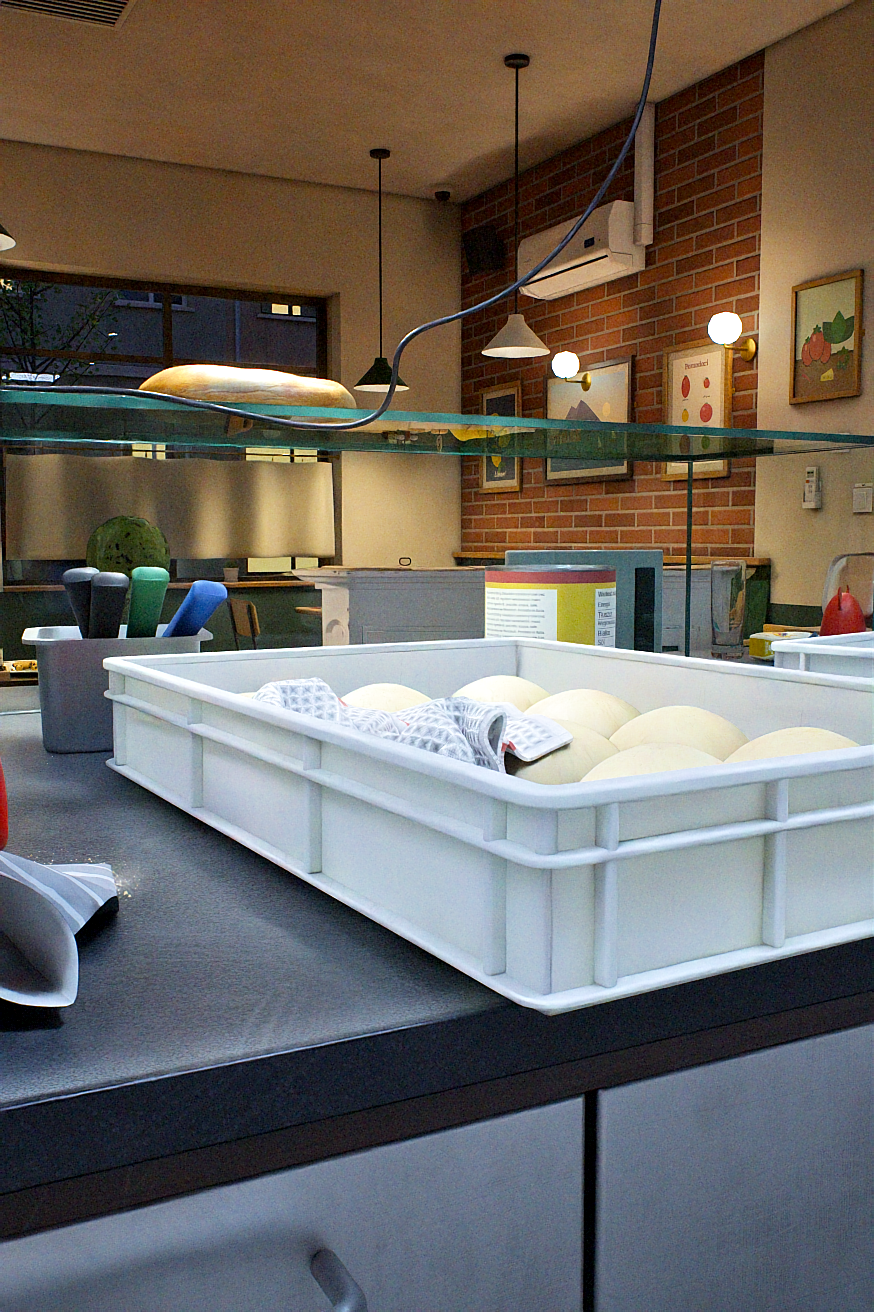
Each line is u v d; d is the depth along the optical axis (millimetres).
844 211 4418
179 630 1066
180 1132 424
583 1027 501
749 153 4843
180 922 589
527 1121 528
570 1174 541
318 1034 456
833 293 4468
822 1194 616
